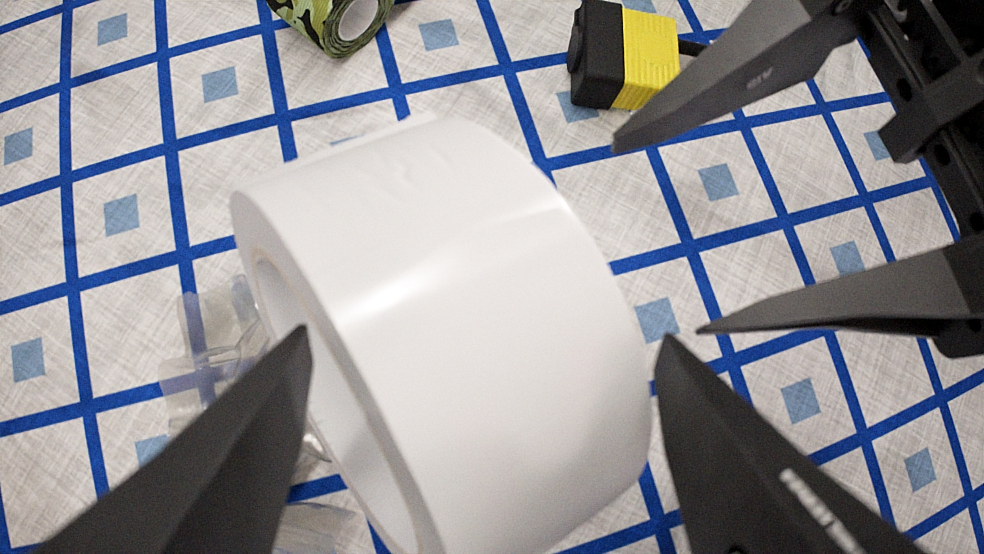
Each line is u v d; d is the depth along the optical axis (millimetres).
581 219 333
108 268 301
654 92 331
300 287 100
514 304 99
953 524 305
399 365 90
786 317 125
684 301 326
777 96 370
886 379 325
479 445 94
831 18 135
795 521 69
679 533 293
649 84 327
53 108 322
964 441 320
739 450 81
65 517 265
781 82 162
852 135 369
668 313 323
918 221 357
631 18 337
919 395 325
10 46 331
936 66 135
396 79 346
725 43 135
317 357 171
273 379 91
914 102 129
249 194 108
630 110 355
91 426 279
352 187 106
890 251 349
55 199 308
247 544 83
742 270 334
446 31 359
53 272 297
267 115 333
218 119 330
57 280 296
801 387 319
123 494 67
